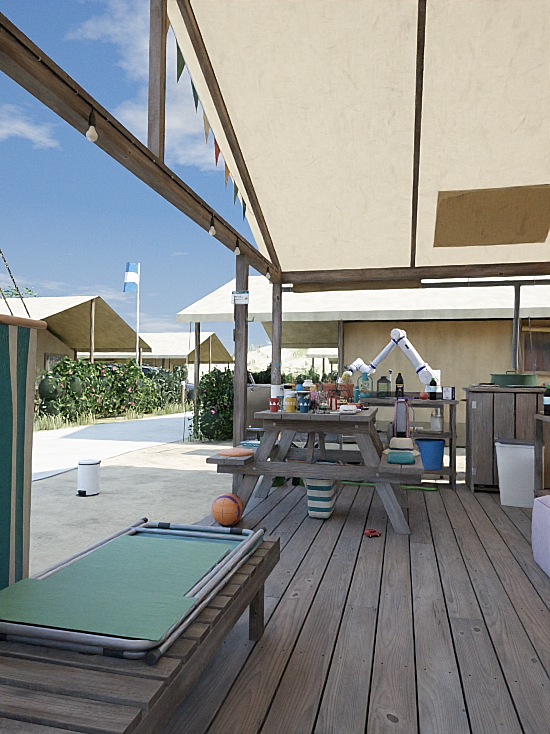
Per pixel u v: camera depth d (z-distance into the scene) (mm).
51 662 1160
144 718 996
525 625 2075
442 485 4920
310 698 1577
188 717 1481
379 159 4195
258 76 3640
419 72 3388
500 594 2378
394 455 3287
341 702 1560
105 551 1727
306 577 2556
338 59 3462
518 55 3311
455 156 4091
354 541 3147
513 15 3103
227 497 3413
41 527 3377
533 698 1591
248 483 3559
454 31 3230
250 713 1502
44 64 1881
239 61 3554
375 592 2383
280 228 5107
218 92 3731
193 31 3293
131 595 1367
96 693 1037
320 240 5201
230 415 8571
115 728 932
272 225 5083
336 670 1733
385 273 5321
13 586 1421
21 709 982
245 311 4333
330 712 1512
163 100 2849
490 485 4651
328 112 3836
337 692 1610
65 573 1535
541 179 4210
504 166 4123
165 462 6131
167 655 1191
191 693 1595
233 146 4103
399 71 3505
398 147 4076
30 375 1687
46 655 1175
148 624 1208
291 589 2406
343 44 3370
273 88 3712
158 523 2109
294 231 5120
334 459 4190
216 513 3384
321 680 1673
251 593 1705
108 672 1128
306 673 1713
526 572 2662
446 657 1825
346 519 3725
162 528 2106
